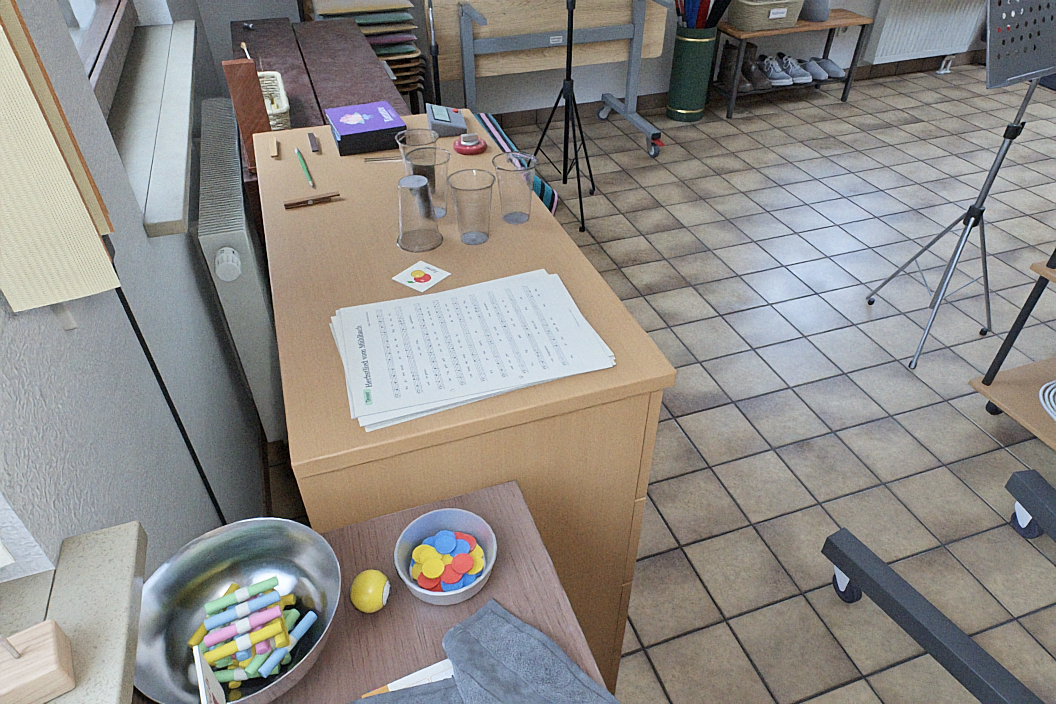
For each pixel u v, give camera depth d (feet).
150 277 3.628
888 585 4.819
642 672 4.835
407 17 8.958
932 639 4.569
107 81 4.831
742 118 12.950
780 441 6.541
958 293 8.455
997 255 9.134
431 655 2.039
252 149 4.891
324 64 6.965
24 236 1.509
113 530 1.985
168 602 2.011
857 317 8.076
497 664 1.956
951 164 11.325
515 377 2.621
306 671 1.878
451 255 3.348
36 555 1.851
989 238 9.475
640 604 5.234
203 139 5.960
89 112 3.212
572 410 2.613
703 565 5.497
